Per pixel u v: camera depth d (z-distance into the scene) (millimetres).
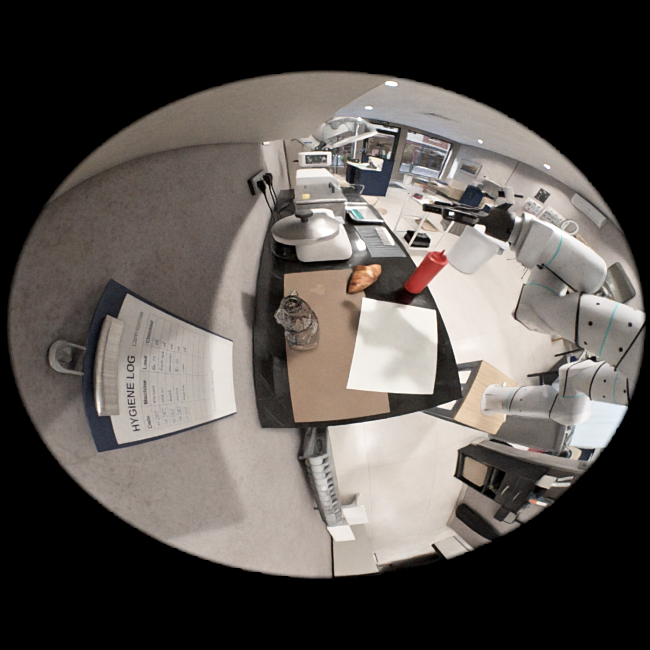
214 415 172
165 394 109
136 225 81
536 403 203
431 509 496
